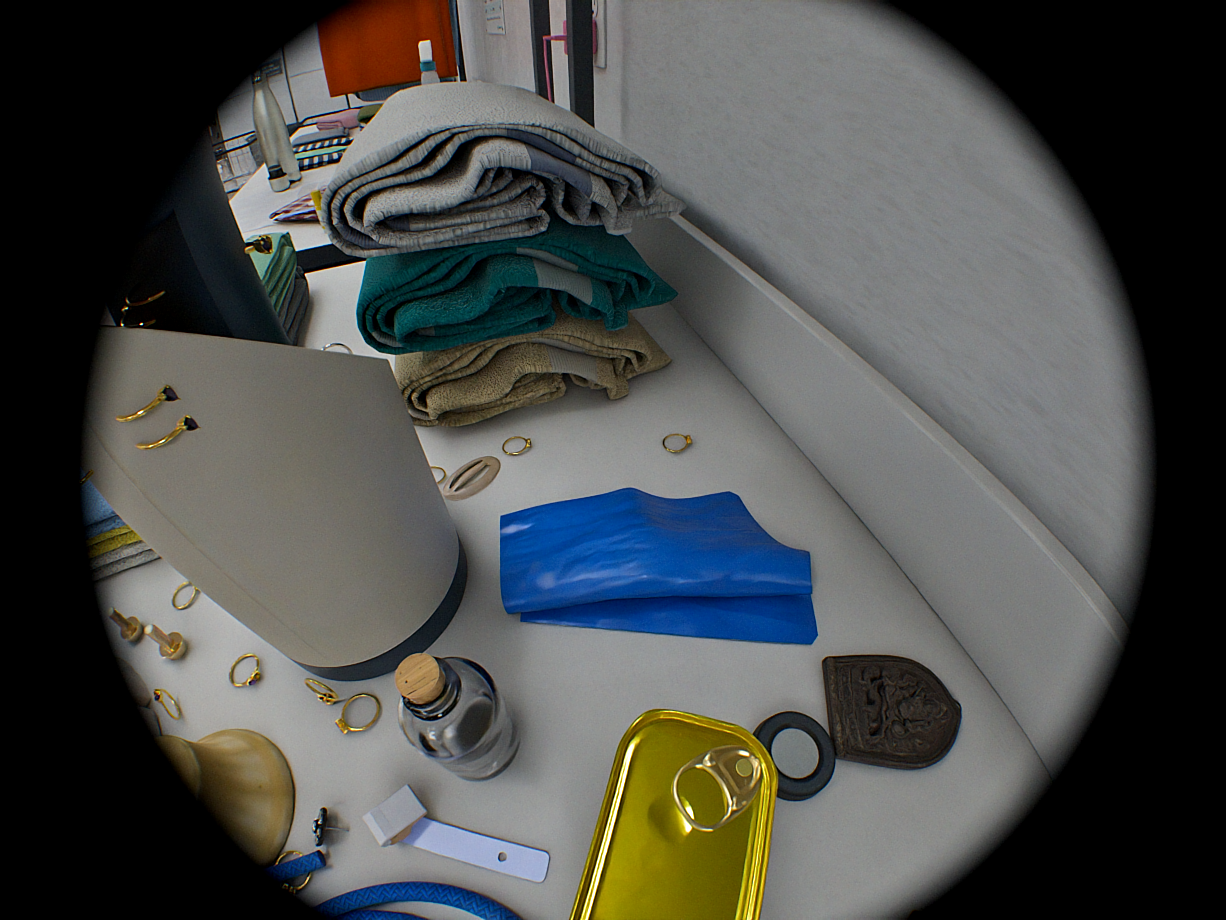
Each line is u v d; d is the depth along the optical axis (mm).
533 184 282
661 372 433
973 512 229
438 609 249
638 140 539
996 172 190
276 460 137
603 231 371
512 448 363
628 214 306
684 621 265
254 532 146
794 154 315
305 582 172
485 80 1467
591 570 260
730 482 341
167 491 122
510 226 290
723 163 397
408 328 292
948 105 199
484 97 332
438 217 268
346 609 194
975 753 213
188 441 115
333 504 162
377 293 290
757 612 267
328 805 198
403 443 195
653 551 264
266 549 152
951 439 243
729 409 397
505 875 184
